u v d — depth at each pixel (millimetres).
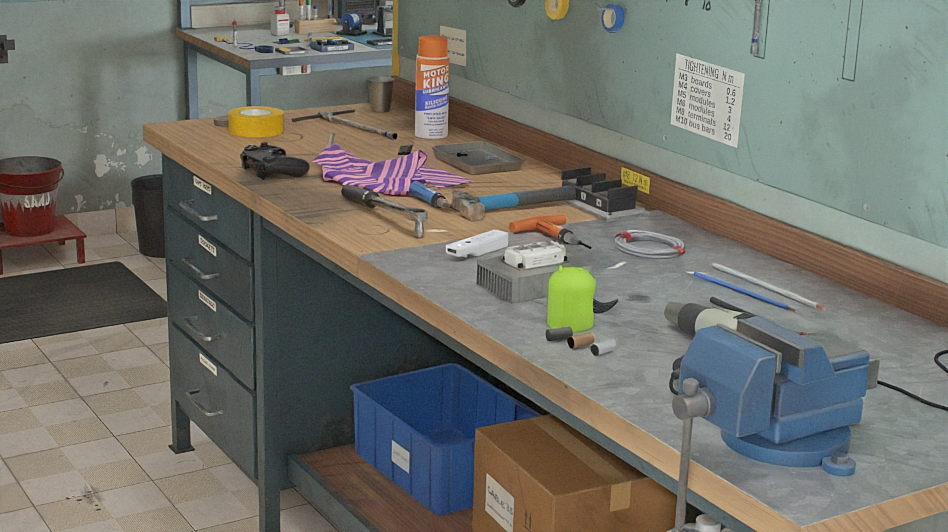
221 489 3815
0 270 5350
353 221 2999
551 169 3445
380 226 2971
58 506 3702
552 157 3460
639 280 2698
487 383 3518
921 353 2391
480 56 3693
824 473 1962
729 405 1923
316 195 3174
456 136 3731
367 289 2877
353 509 3242
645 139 3164
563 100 3407
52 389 4392
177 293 3817
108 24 5632
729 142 2931
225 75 5938
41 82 5561
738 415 1911
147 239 5579
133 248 5697
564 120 3450
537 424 3133
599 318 2502
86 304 5074
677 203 3084
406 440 3294
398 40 4047
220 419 3669
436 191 3233
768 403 1931
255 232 3316
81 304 5075
